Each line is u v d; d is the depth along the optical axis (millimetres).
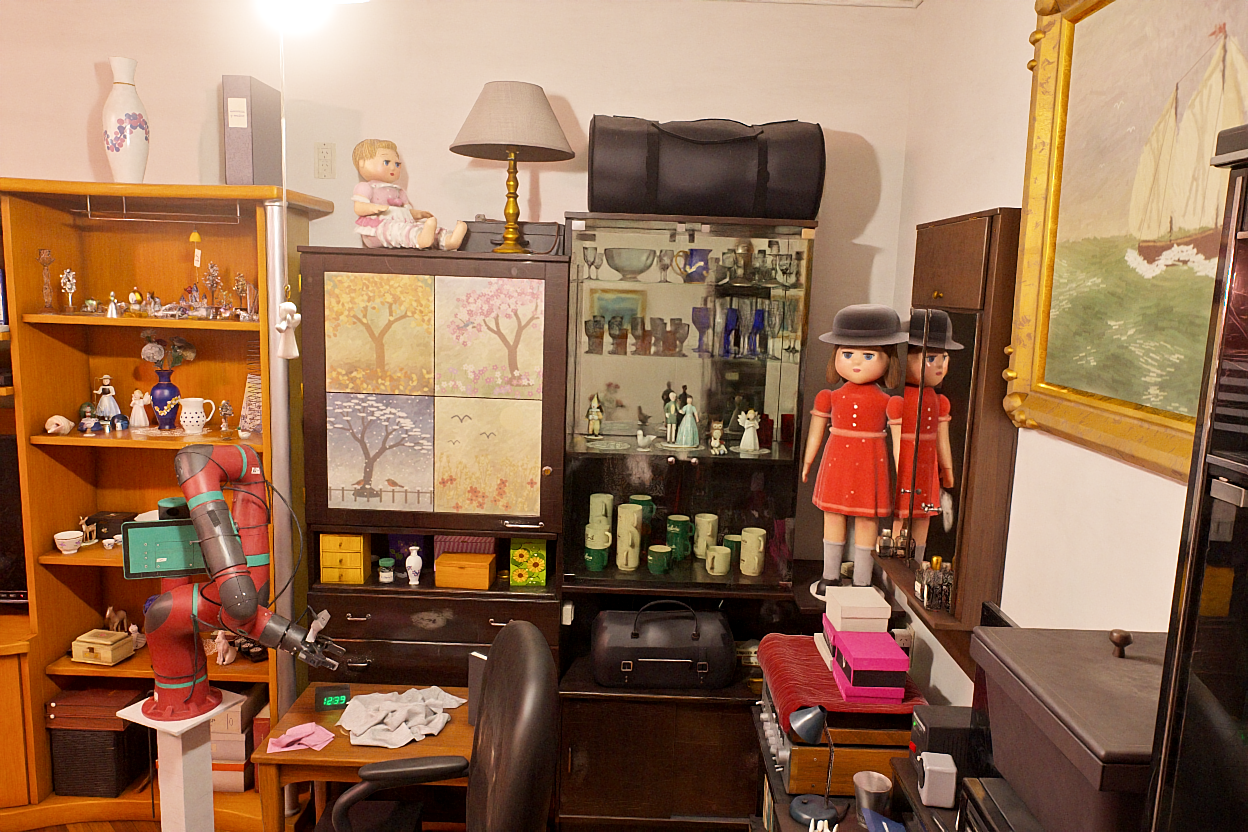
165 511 2444
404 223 2632
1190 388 1395
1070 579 1778
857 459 2709
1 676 2822
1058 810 940
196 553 2494
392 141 3013
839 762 2201
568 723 2881
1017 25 2132
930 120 2753
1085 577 1721
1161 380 1473
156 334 3083
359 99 2993
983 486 2058
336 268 2684
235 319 2883
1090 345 1705
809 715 1872
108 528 3060
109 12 2956
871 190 3027
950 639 2340
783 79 2975
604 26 2953
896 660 2198
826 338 2720
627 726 2881
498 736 1714
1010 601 2052
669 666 2859
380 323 2714
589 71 2975
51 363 2899
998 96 2231
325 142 3009
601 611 2918
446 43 2964
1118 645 1038
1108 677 986
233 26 2960
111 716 2926
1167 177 1466
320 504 2795
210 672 2928
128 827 2933
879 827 1750
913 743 1881
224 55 2975
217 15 2956
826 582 2799
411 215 2800
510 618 2848
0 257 2806
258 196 2555
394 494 2795
